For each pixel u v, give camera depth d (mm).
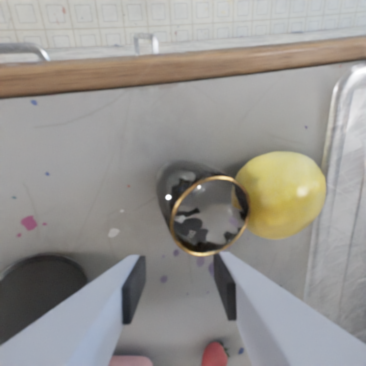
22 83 182
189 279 282
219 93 226
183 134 228
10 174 197
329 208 306
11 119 186
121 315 74
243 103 236
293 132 262
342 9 1276
